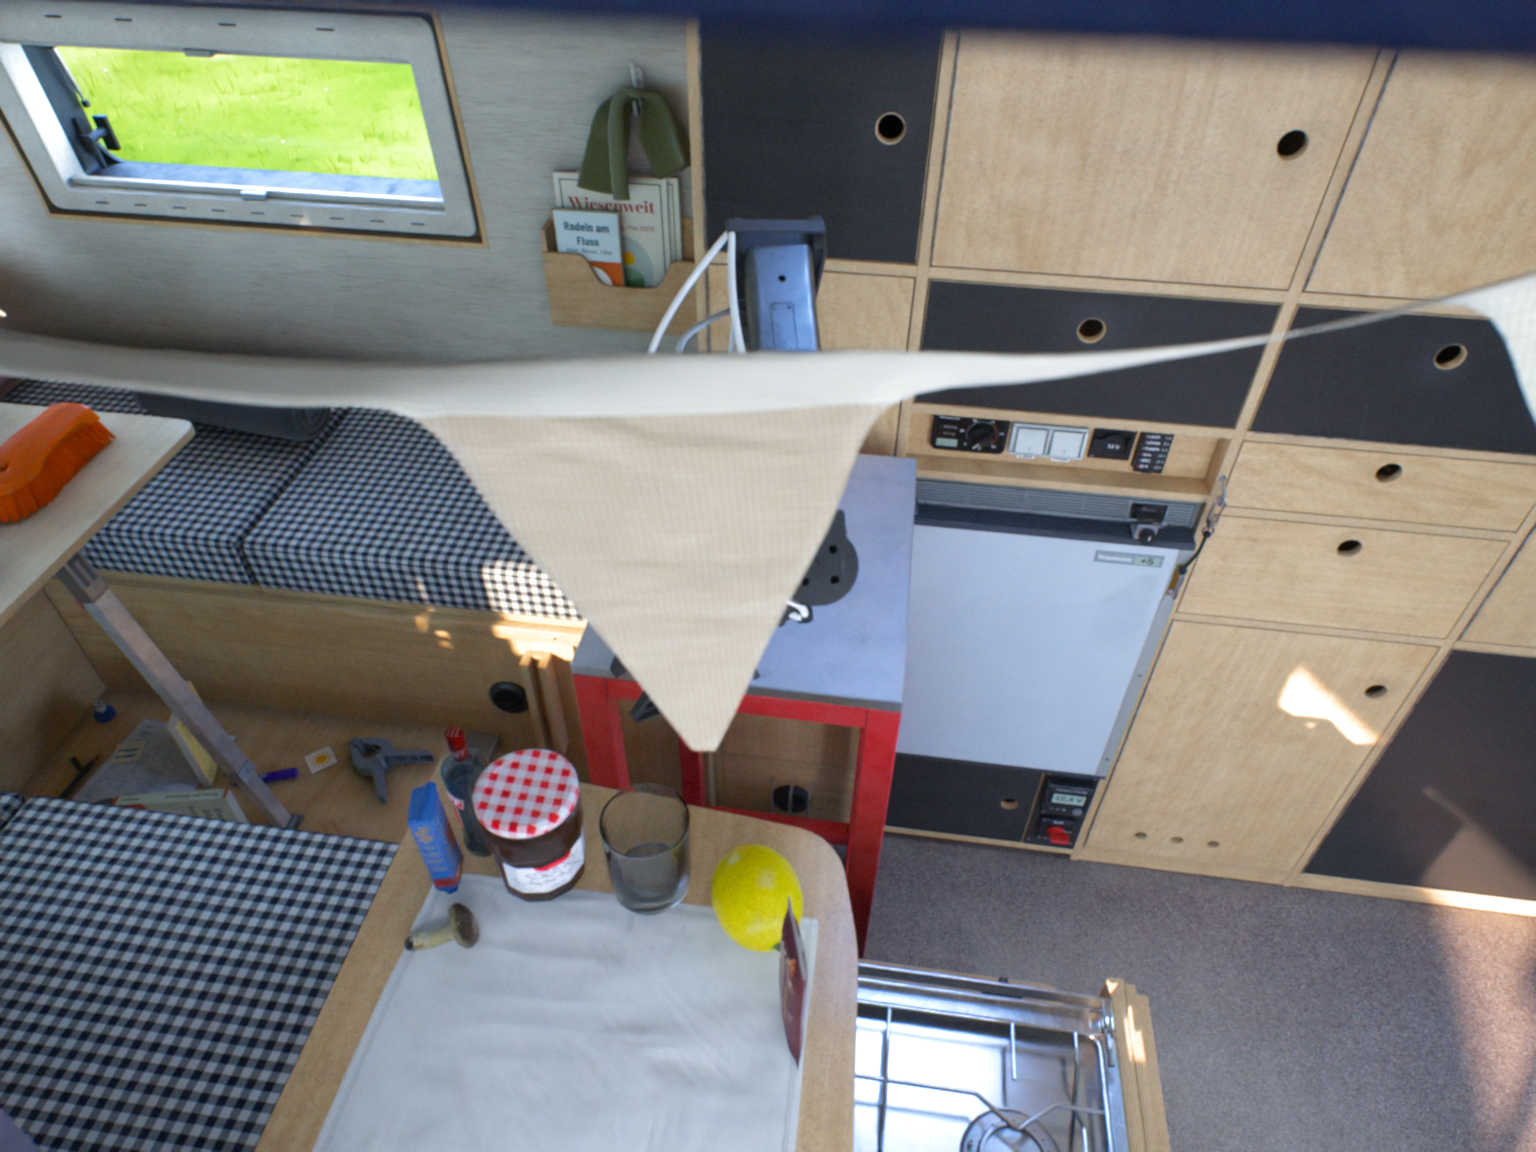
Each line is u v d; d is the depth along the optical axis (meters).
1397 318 1.233
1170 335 1.288
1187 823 1.943
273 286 2.081
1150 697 1.728
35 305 2.197
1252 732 1.750
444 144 1.820
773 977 0.831
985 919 1.972
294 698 2.016
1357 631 1.568
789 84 1.152
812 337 0.861
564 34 1.651
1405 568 1.477
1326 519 1.440
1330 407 1.324
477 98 1.749
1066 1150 0.892
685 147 1.686
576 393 0.259
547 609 1.723
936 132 1.164
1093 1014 0.961
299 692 2.000
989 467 1.487
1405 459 1.359
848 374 0.245
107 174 2.042
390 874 0.901
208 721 1.648
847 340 1.357
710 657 0.317
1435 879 1.950
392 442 1.945
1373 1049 1.790
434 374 0.267
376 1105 0.754
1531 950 1.933
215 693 2.043
